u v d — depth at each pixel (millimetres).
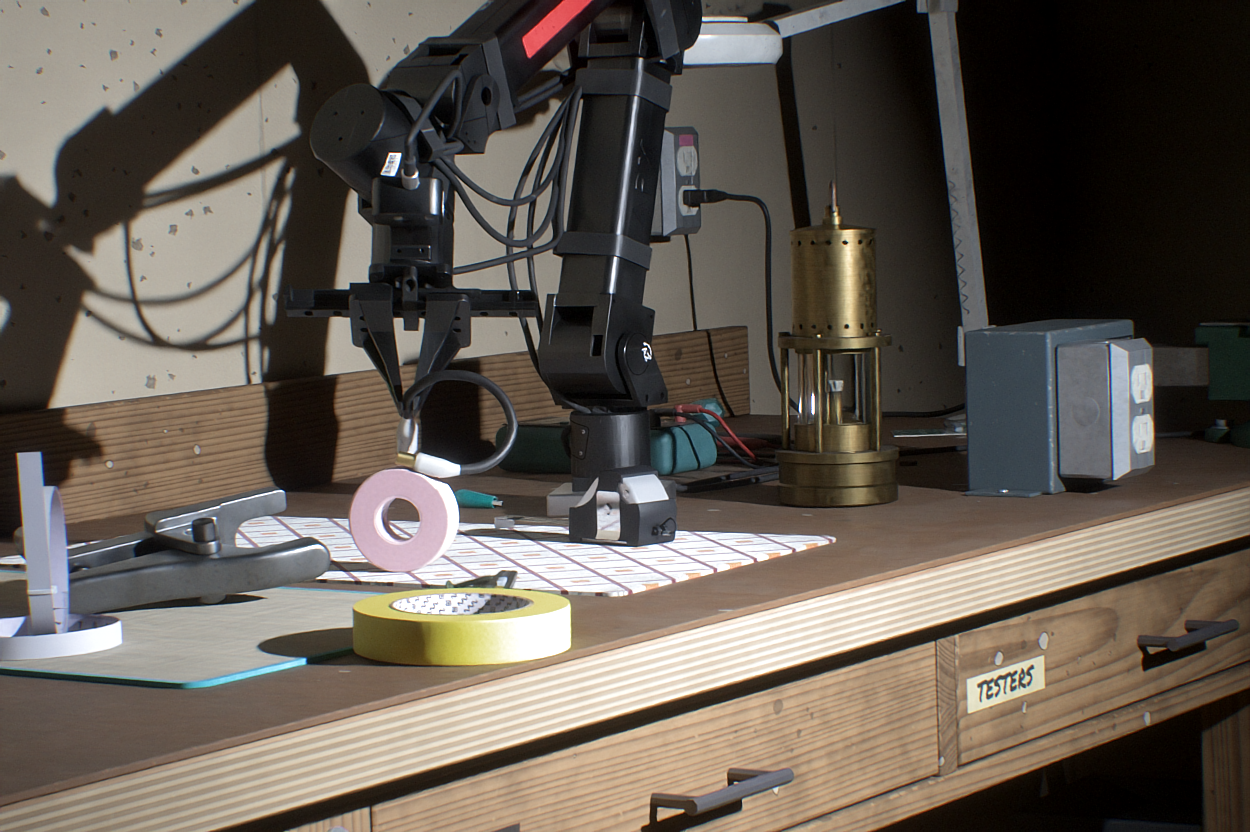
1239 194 3873
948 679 2305
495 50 2355
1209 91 3883
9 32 2541
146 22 2667
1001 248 3880
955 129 3146
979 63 3827
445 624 1801
